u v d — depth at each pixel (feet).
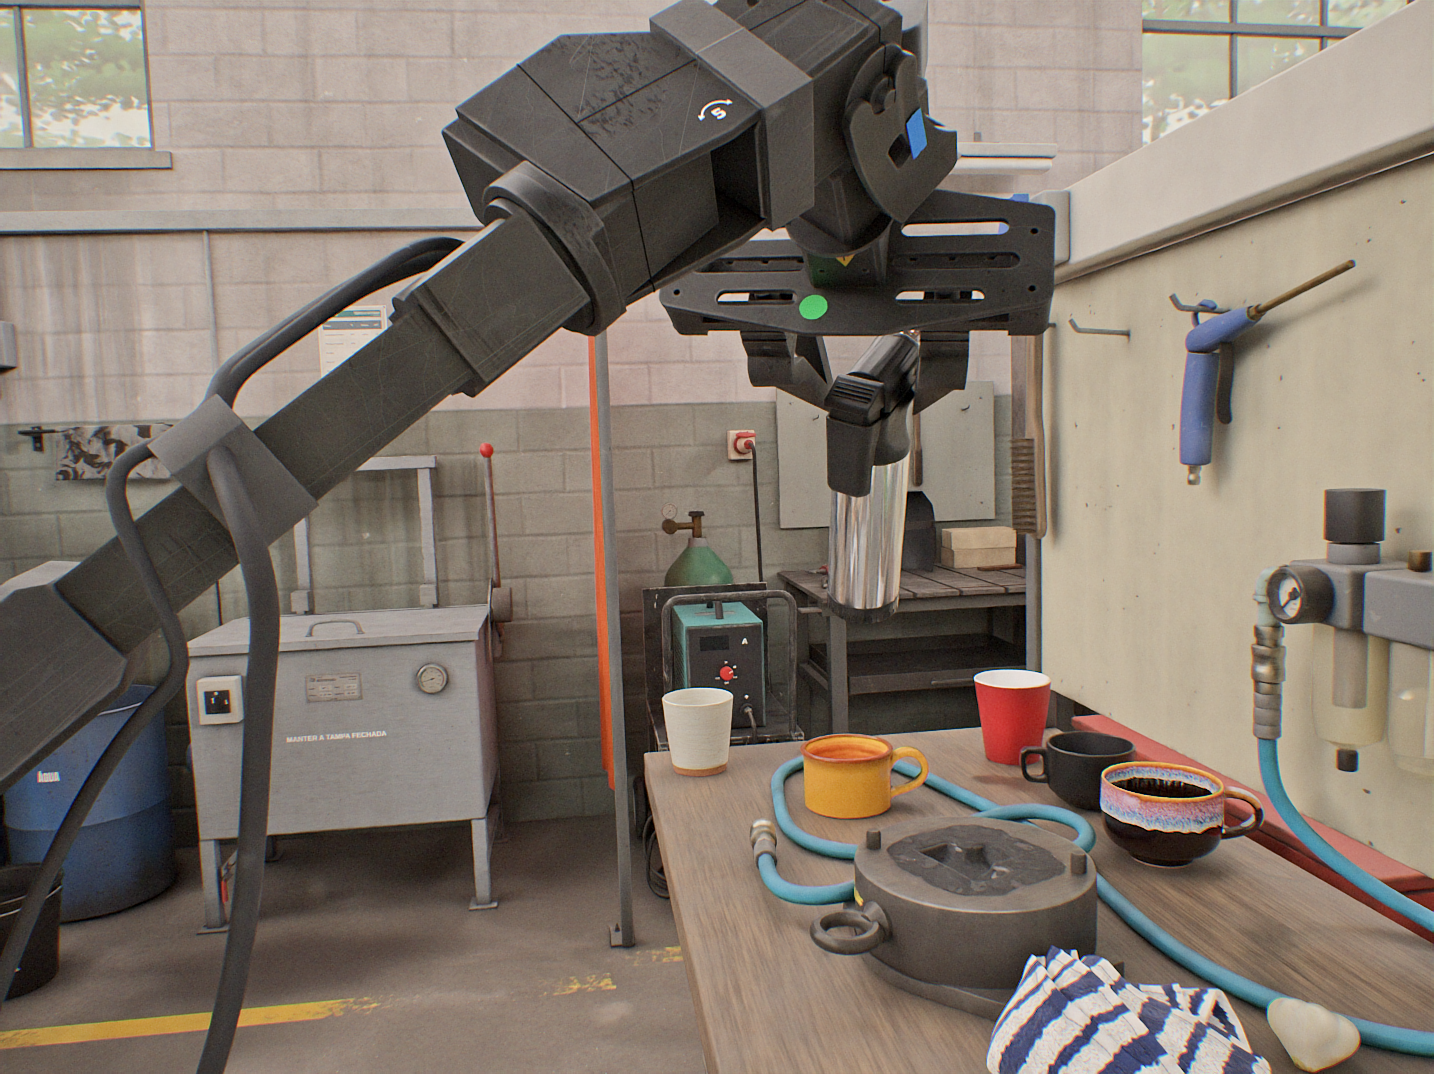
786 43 0.853
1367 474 2.486
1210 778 3.004
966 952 2.223
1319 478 2.651
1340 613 2.275
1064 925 2.242
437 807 9.208
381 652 9.015
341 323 10.744
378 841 11.037
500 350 0.764
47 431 10.210
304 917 9.235
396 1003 7.718
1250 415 2.913
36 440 10.422
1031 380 4.063
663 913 9.094
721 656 9.012
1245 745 3.004
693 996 2.481
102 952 8.660
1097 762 3.301
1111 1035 1.851
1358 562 2.306
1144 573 3.509
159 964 8.425
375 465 10.529
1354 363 2.510
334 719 9.009
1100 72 11.690
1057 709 10.062
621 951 8.423
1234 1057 1.843
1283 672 2.638
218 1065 0.731
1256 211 2.887
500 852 10.624
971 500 11.823
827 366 1.546
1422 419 2.313
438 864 10.359
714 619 9.271
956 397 11.685
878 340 1.559
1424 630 2.045
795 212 0.933
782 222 0.932
